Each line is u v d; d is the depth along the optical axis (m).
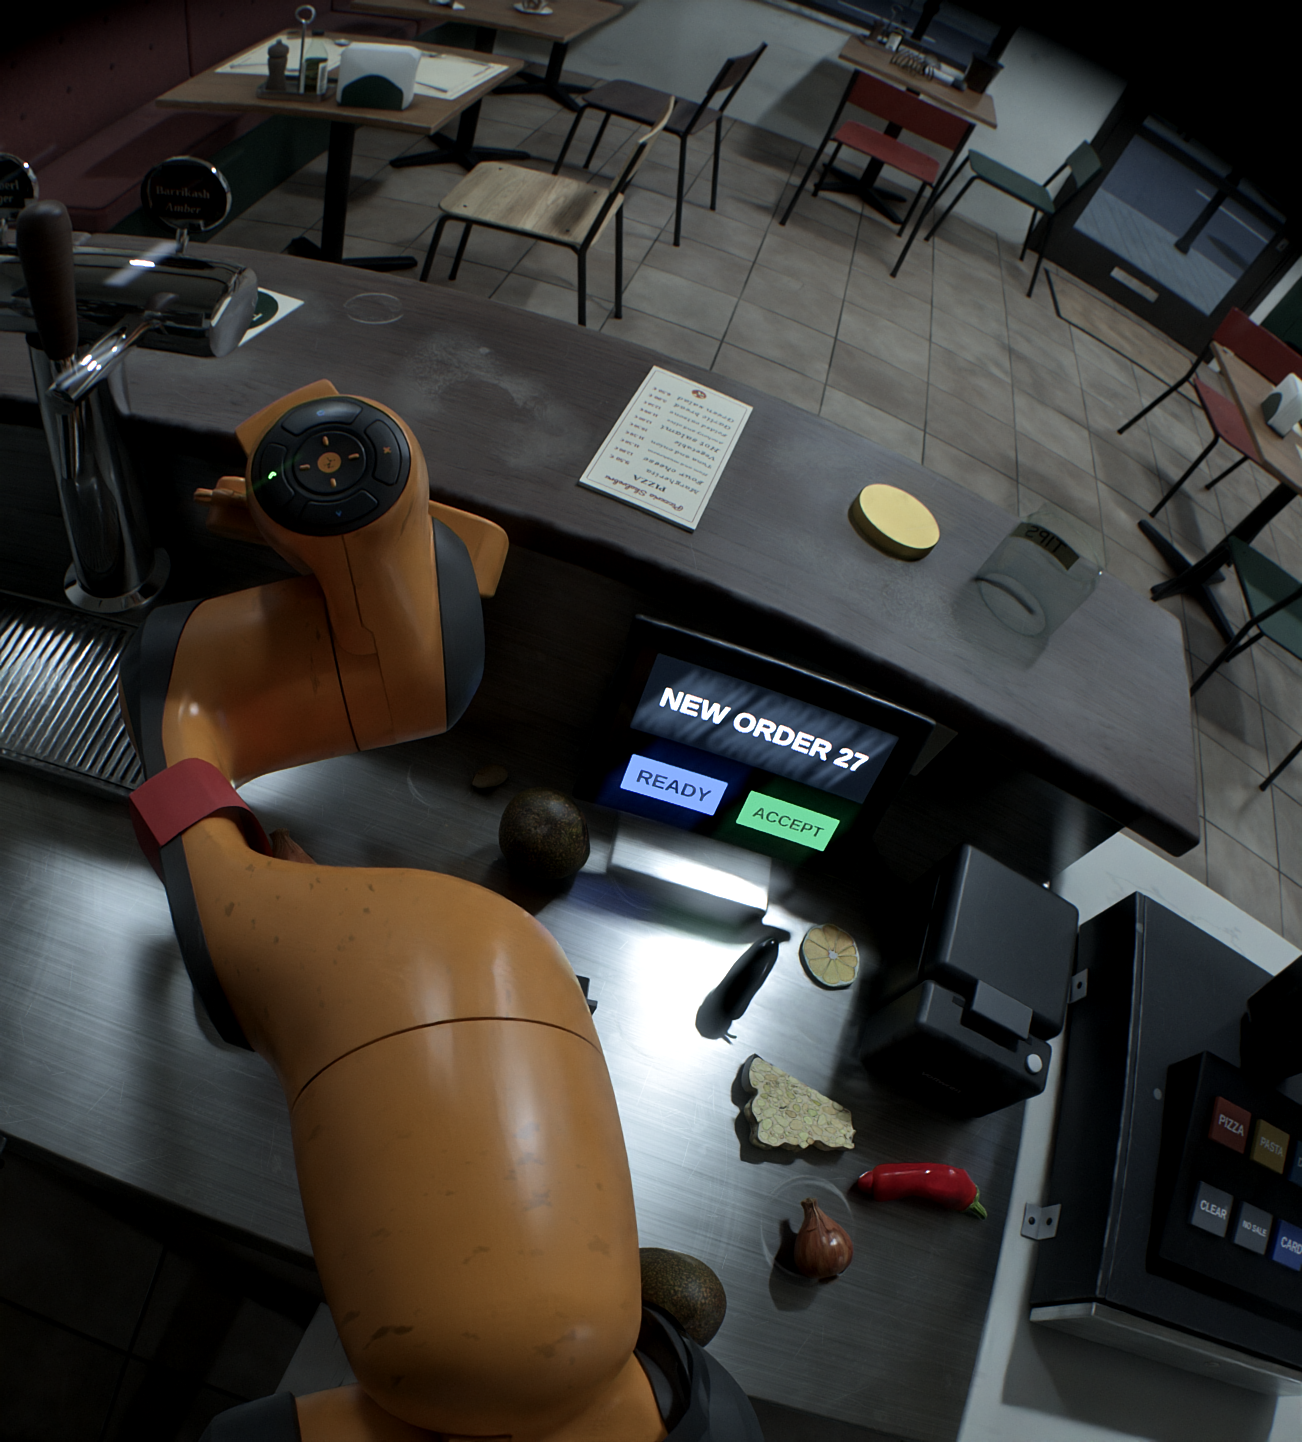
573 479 0.730
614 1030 0.852
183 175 0.471
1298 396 1.687
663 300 2.470
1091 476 2.658
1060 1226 0.847
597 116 2.891
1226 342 2.173
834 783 0.778
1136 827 0.786
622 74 3.029
